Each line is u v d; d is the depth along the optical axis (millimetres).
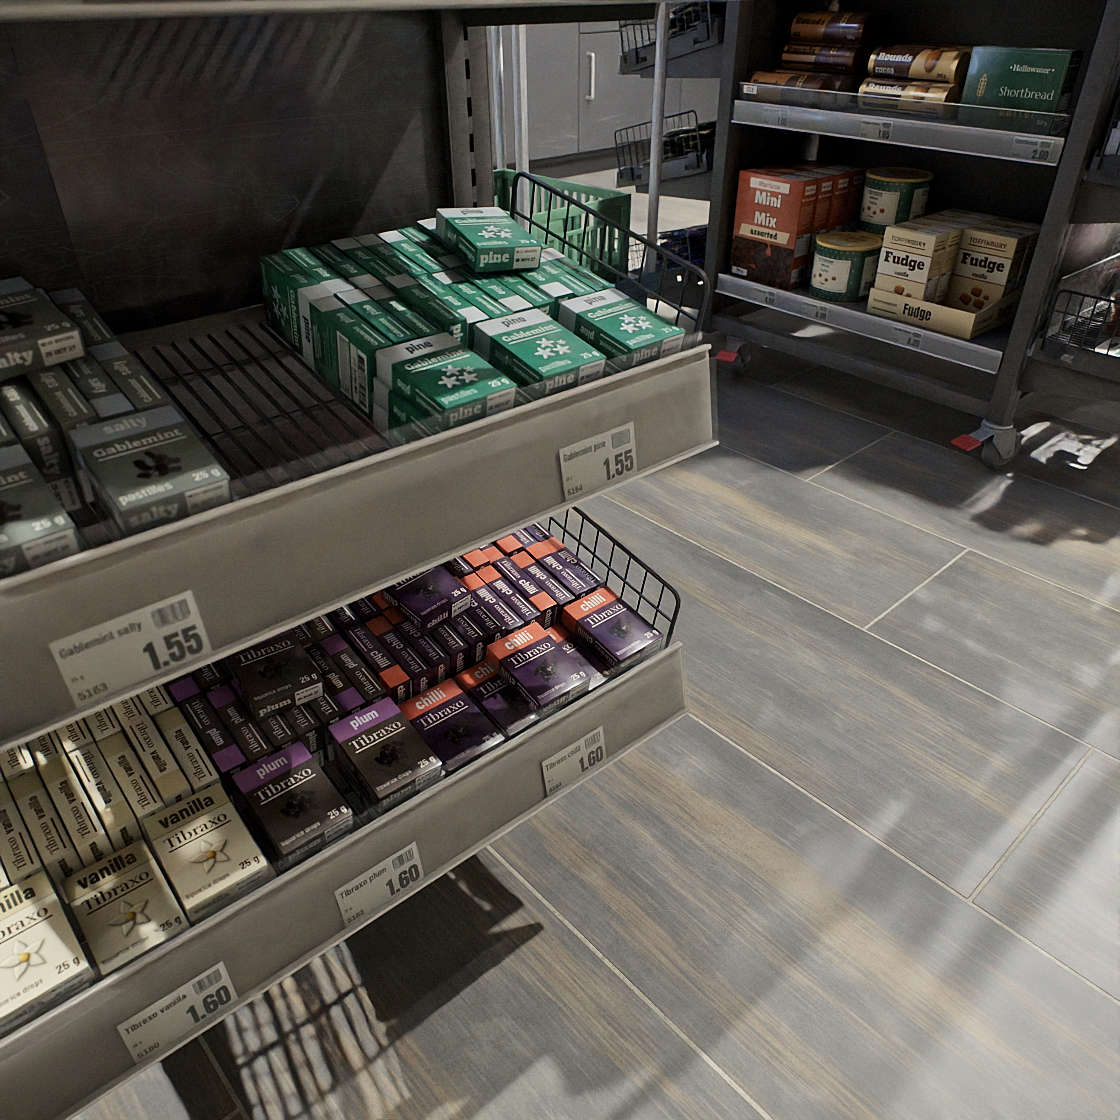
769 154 1827
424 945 817
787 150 1859
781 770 995
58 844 534
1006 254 1527
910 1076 720
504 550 779
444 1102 704
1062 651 1169
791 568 1332
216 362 621
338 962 803
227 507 410
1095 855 899
